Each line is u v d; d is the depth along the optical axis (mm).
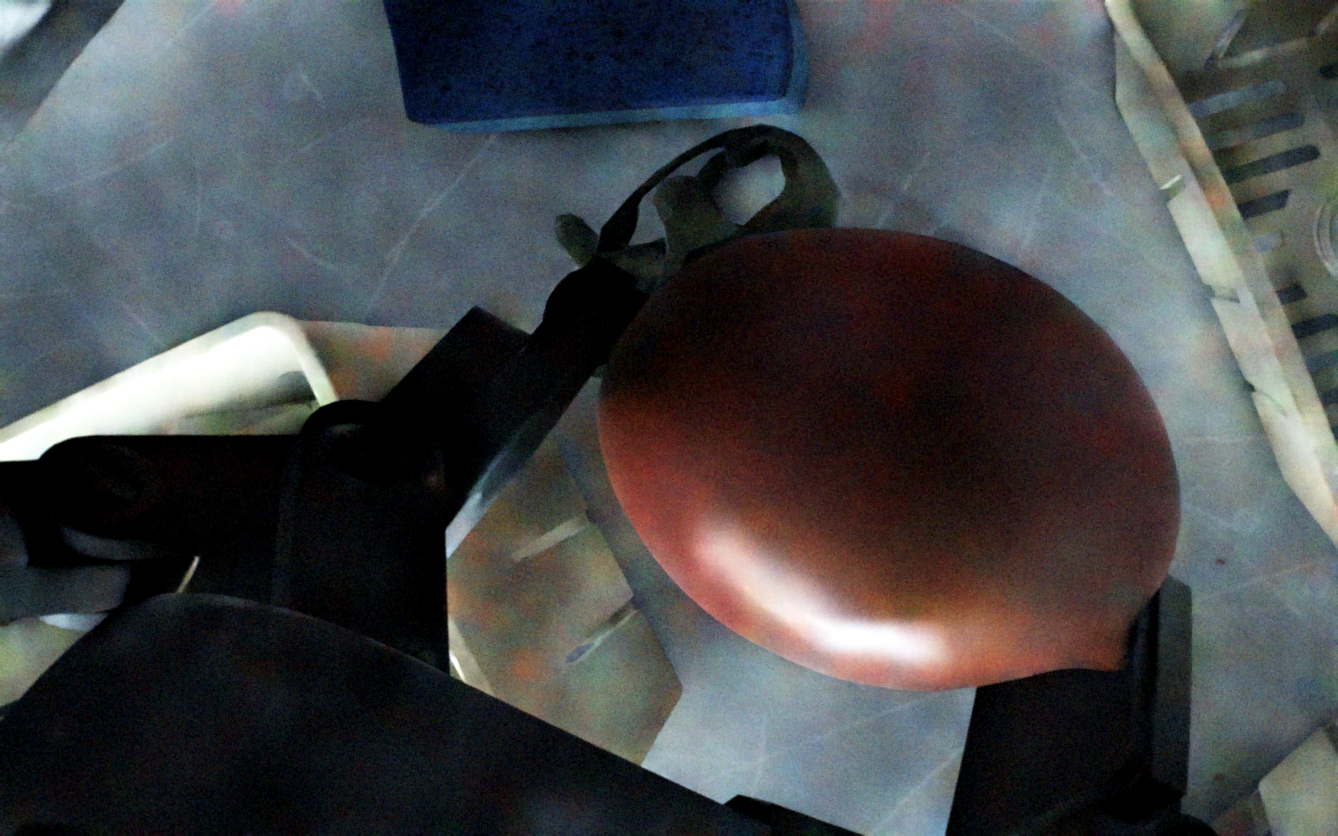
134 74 273
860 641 132
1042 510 124
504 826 80
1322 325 228
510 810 82
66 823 66
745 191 248
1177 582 152
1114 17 150
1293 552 235
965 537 124
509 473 120
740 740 263
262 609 86
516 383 123
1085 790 128
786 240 148
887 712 255
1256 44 213
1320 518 190
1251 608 238
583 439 261
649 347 145
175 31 269
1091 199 235
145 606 85
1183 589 152
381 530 105
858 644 132
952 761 254
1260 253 228
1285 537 235
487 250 260
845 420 128
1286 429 194
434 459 114
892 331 130
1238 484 236
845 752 258
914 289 134
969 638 128
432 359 132
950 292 134
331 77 263
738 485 133
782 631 137
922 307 132
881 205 243
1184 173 175
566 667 213
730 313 138
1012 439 125
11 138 315
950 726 253
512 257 259
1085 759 133
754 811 101
